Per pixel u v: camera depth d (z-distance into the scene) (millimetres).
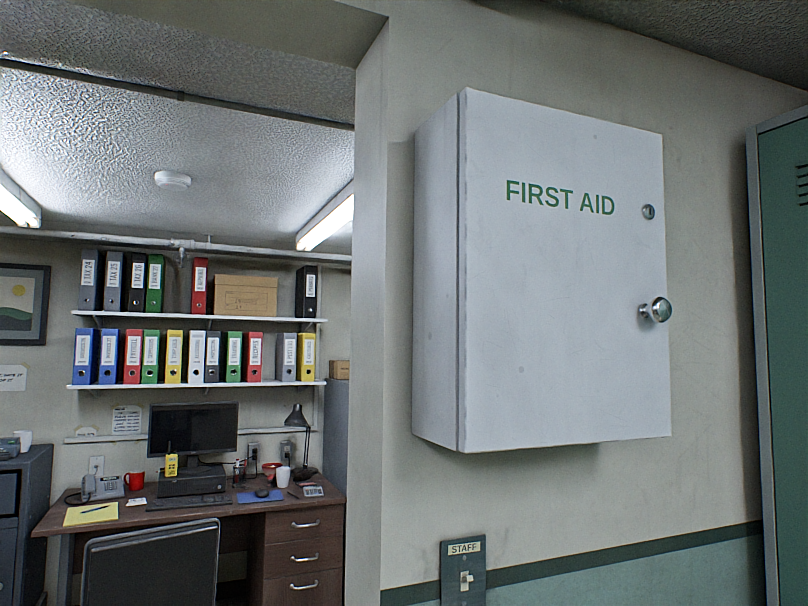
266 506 2561
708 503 899
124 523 2314
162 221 2373
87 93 1162
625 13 861
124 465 2941
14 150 1514
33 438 2782
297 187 1834
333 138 1396
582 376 628
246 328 3262
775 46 948
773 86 1063
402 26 728
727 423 933
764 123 919
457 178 602
